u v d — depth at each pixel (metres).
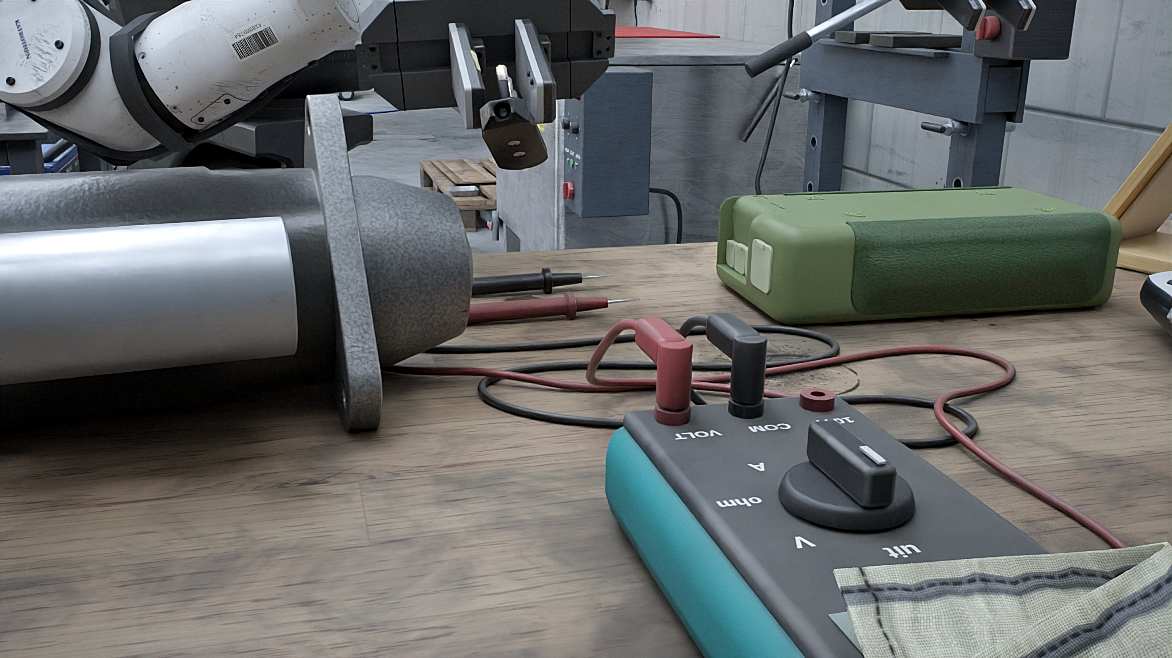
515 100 0.465
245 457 0.391
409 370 0.472
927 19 2.712
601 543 0.335
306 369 0.423
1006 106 1.982
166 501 0.357
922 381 0.477
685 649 0.282
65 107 0.686
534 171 3.160
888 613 0.204
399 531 0.340
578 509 0.356
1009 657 0.196
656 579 0.301
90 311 0.337
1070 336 0.542
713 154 3.014
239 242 0.356
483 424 0.423
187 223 0.362
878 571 0.210
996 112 2.002
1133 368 0.497
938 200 0.609
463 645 0.282
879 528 0.264
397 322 0.427
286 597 0.303
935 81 2.084
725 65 2.949
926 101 2.118
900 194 0.625
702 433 0.323
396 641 0.283
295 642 0.282
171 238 0.352
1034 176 2.363
